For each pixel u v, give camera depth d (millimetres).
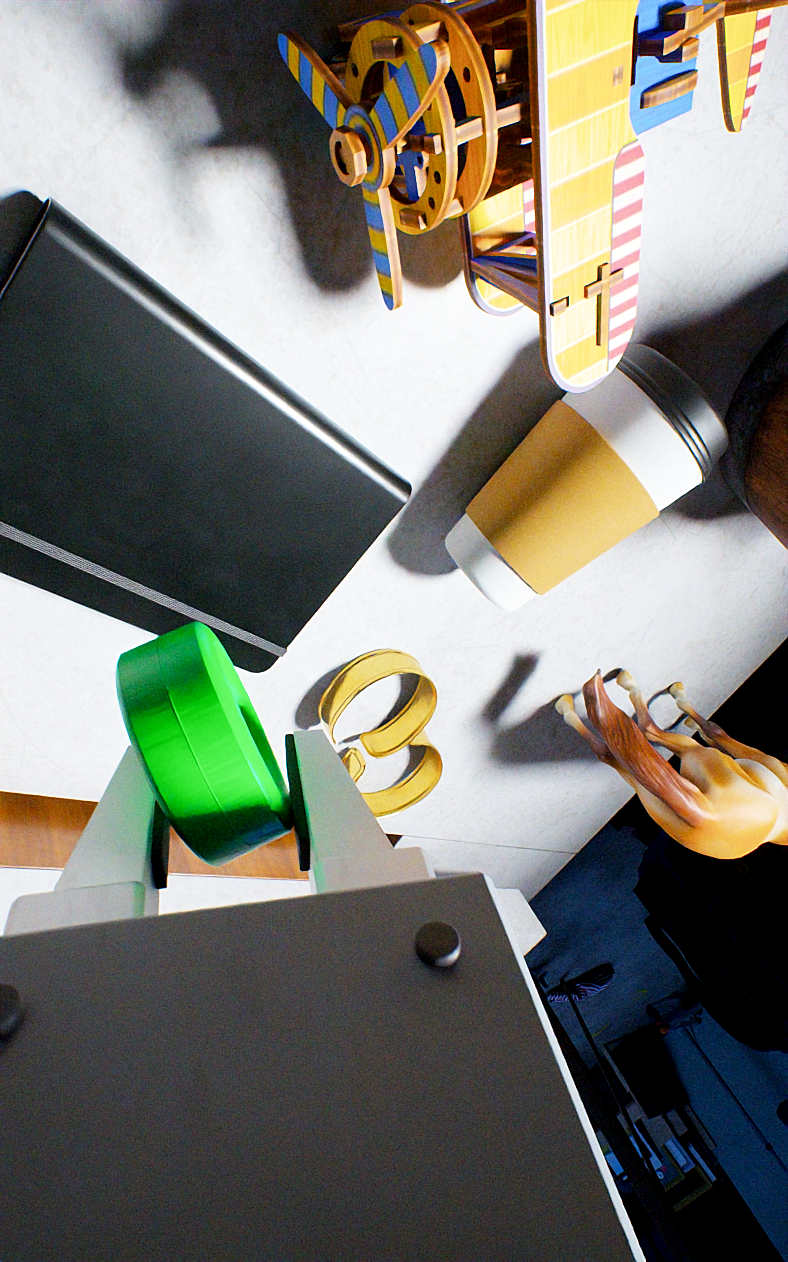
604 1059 5603
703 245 279
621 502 263
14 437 203
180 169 193
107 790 138
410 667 339
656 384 249
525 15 148
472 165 162
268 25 183
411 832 464
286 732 353
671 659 467
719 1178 5013
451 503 306
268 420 232
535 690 422
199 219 202
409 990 86
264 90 190
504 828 516
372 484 265
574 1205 69
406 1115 75
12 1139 71
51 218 177
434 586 333
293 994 85
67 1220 66
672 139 246
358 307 237
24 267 180
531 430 284
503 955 91
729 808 358
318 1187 69
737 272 294
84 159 184
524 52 189
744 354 324
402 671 332
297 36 163
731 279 295
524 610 371
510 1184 70
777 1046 2165
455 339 259
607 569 380
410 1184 69
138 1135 72
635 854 3047
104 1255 64
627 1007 4806
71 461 214
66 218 180
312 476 252
